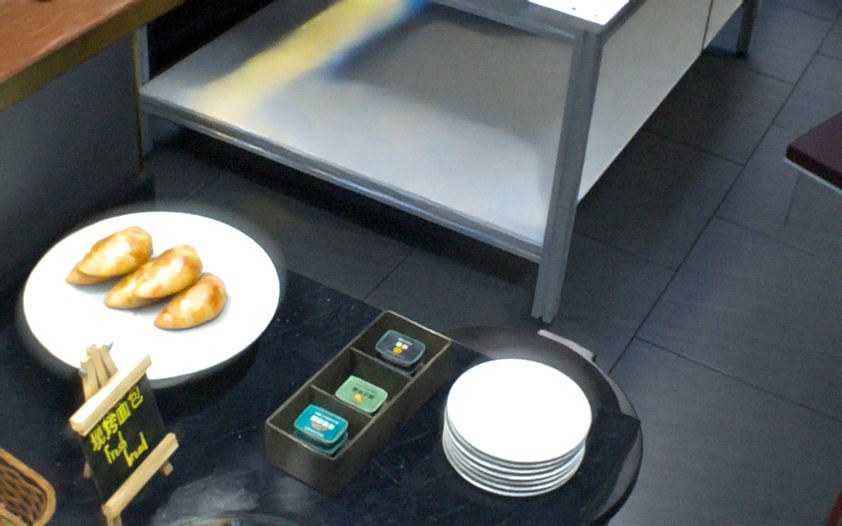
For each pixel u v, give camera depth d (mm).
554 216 2778
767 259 3250
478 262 3152
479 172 3041
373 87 3327
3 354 1468
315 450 1306
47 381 1438
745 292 3132
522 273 3129
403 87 3338
